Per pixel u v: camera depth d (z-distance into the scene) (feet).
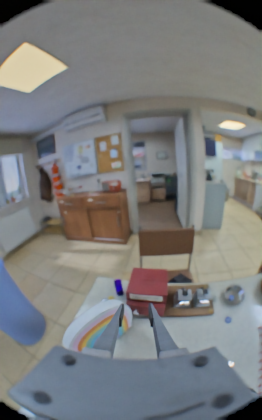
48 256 6.296
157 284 1.257
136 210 7.545
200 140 5.310
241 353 0.410
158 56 1.960
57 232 8.436
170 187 13.433
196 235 6.991
